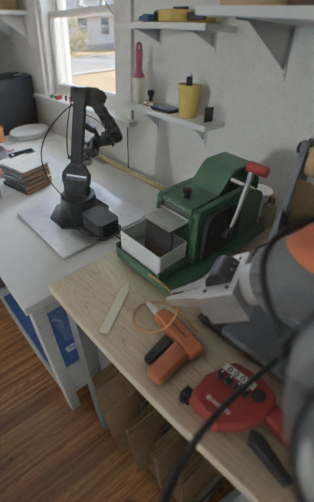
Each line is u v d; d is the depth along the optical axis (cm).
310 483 10.8
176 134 115.7
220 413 26.0
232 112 93.0
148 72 111.1
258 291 36.7
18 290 82.6
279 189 92.9
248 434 43.7
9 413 124.7
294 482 13.3
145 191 127.1
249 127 91.1
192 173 118.7
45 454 112.4
